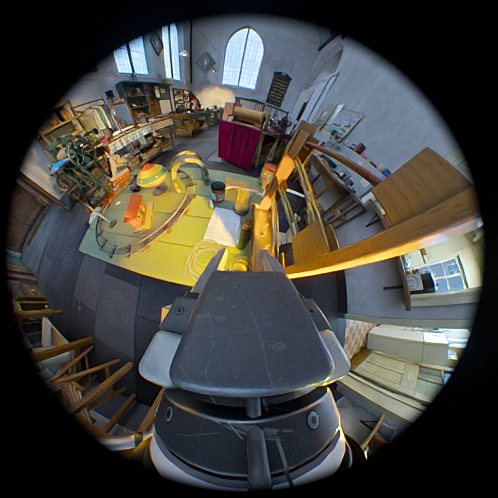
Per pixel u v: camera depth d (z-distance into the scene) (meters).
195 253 0.331
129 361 0.378
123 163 0.368
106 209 0.276
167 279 0.280
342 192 0.951
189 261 0.317
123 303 0.574
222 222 0.393
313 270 0.118
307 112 1.466
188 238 0.342
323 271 0.124
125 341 0.447
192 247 0.336
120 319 0.508
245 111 0.702
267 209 0.445
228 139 1.164
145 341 0.524
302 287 1.052
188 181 0.440
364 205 0.773
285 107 2.360
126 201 0.321
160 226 0.317
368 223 0.776
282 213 1.377
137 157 0.868
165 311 0.264
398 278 0.414
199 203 0.403
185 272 0.302
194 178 0.456
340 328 0.964
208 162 1.507
